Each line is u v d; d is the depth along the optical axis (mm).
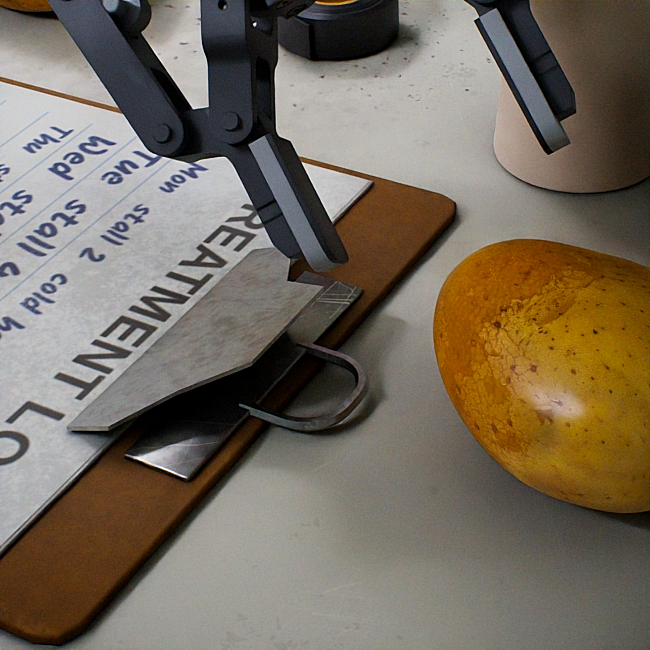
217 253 533
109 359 489
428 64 647
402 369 486
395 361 490
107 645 402
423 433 462
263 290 498
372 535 429
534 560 418
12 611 408
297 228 415
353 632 401
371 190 564
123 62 427
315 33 647
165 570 423
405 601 409
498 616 403
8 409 472
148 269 528
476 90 627
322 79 642
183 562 425
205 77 649
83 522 434
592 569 414
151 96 425
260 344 459
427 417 467
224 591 415
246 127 418
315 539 429
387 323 506
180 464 448
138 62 426
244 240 539
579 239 538
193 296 514
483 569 416
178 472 445
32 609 408
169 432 459
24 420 468
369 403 474
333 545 427
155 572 422
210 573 421
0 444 459
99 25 429
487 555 420
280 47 667
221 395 472
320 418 460
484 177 574
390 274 521
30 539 429
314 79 642
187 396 472
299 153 595
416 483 445
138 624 407
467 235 544
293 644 399
